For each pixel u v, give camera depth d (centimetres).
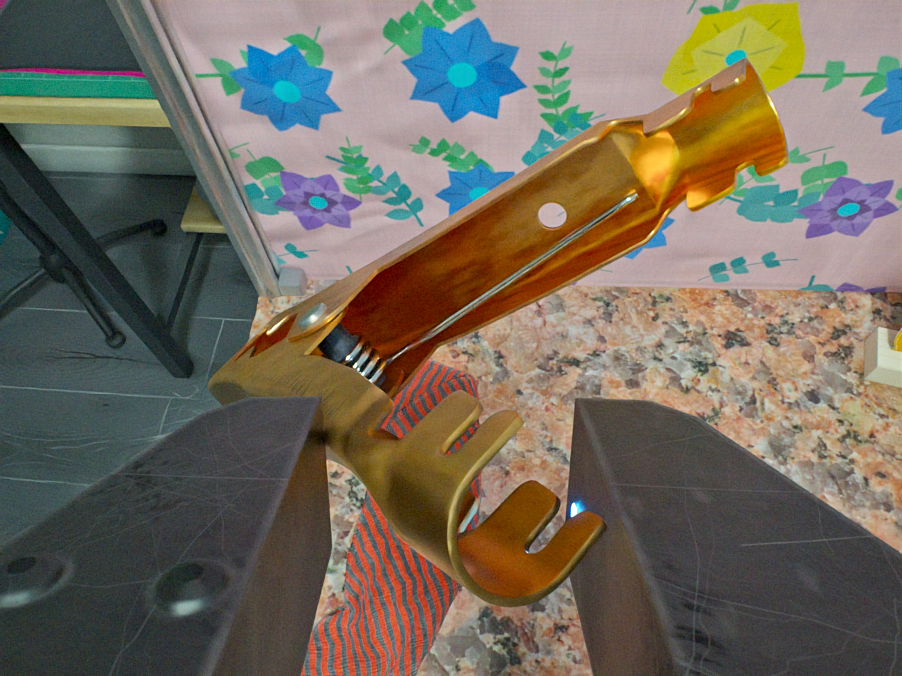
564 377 53.9
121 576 6.1
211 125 44.1
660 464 7.8
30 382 143.9
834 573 6.1
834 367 53.1
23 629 5.5
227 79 41.7
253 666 6.1
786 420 51.2
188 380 142.1
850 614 5.7
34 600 5.8
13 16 80.8
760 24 36.3
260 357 16.4
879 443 50.0
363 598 44.8
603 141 13.3
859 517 47.5
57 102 73.6
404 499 7.4
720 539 6.6
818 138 42.7
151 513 6.9
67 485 132.3
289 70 40.8
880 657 5.3
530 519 8.1
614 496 7.2
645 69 39.2
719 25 36.5
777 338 54.6
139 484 7.4
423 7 36.7
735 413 51.7
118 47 76.9
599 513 7.8
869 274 54.2
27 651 5.3
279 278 57.9
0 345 148.8
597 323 56.2
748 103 12.4
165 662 5.2
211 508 7.0
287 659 7.5
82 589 5.9
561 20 36.9
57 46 77.6
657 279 56.6
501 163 46.3
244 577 6.0
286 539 7.4
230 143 46.3
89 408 140.2
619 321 56.1
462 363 55.0
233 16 37.9
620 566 6.9
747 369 53.4
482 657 44.5
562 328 56.1
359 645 43.4
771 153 11.8
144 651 5.3
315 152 46.5
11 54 77.4
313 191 50.0
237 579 6.0
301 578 8.1
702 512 7.0
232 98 42.9
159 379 142.6
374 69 40.4
